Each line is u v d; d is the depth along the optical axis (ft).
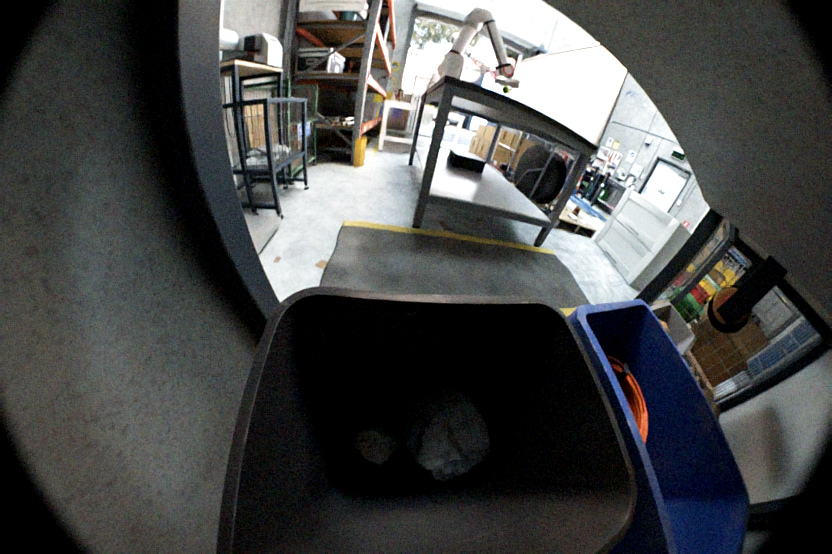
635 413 0.694
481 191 4.099
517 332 0.743
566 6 0.177
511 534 0.205
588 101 2.609
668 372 0.670
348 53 6.389
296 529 0.178
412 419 0.882
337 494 0.479
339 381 0.871
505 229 4.679
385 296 0.543
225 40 1.248
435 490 0.609
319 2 2.475
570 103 3.103
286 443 0.316
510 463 0.573
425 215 4.317
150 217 0.211
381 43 4.722
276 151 2.830
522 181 5.961
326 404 0.688
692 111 0.182
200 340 0.375
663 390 0.653
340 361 0.766
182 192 0.275
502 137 8.082
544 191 5.239
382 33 5.085
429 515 0.380
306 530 0.197
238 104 1.785
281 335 0.410
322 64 4.072
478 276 3.074
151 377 0.175
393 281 2.648
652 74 0.201
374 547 0.201
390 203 4.439
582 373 0.459
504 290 2.933
